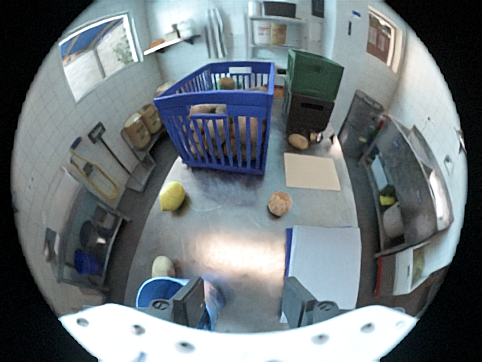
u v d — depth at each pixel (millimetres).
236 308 256
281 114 686
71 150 690
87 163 872
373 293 636
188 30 987
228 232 376
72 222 539
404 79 578
